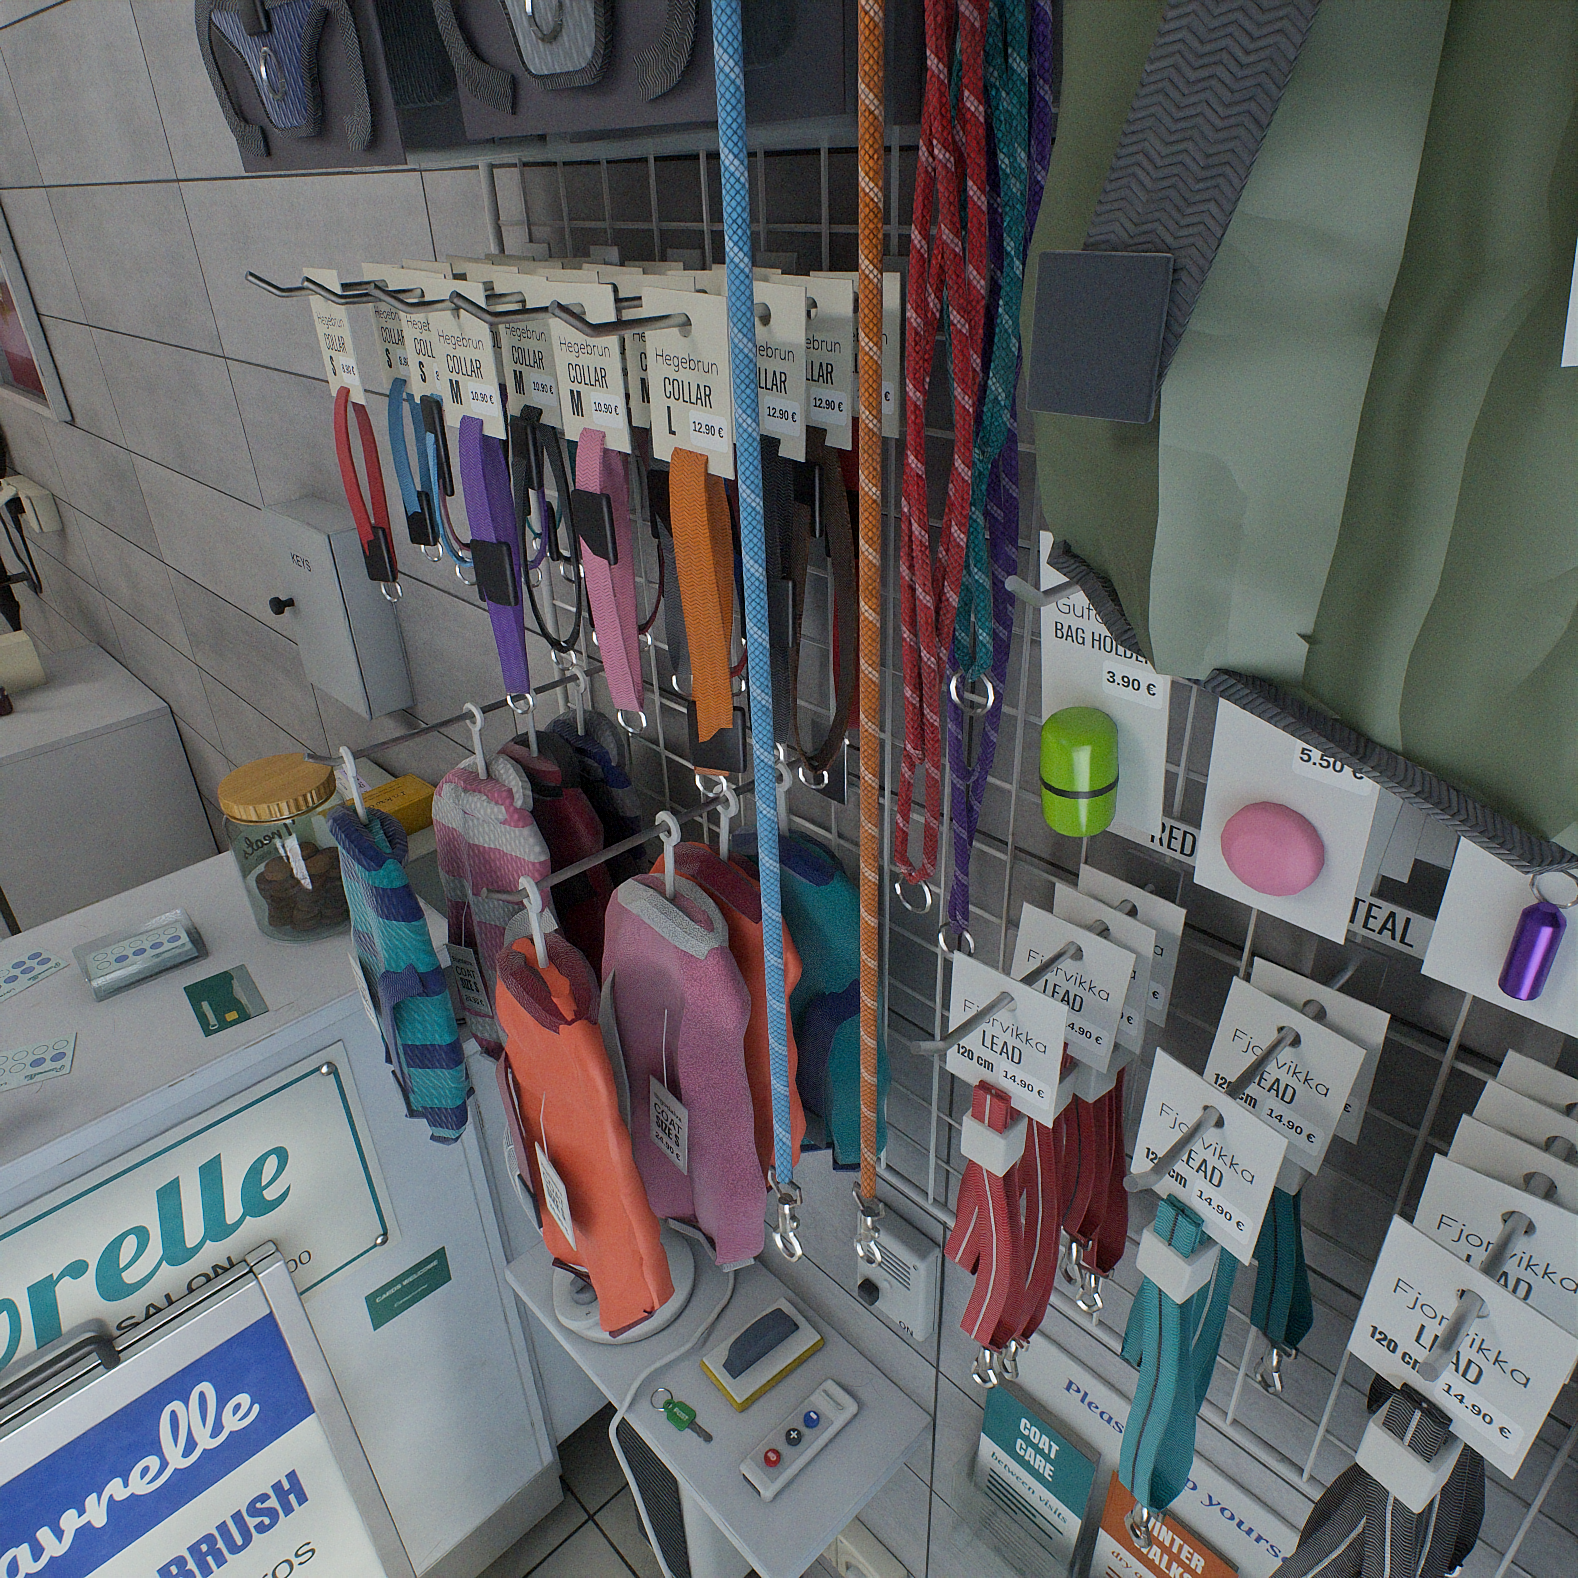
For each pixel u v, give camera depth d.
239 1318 1.096
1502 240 0.187
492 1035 0.970
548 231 0.850
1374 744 0.239
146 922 1.124
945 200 0.450
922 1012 0.865
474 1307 1.396
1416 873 0.539
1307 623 0.240
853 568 0.615
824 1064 0.786
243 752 2.102
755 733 0.489
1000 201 0.485
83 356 1.912
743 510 0.441
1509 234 0.186
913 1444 1.072
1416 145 0.193
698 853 0.730
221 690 2.054
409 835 1.373
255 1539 1.167
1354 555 0.229
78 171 1.584
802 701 0.785
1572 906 0.365
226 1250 1.111
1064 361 0.222
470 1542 1.547
